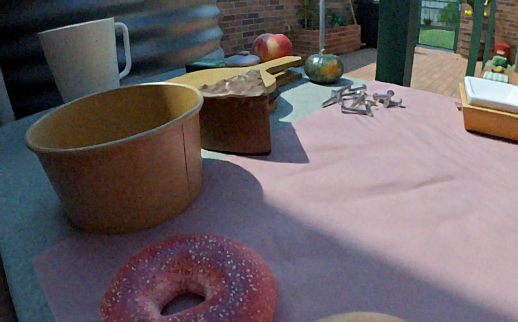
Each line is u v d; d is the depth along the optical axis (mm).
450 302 146
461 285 155
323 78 523
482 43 5001
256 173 284
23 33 586
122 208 202
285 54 580
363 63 4754
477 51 2140
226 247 164
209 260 158
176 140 210
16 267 178
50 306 152
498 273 157
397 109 416
